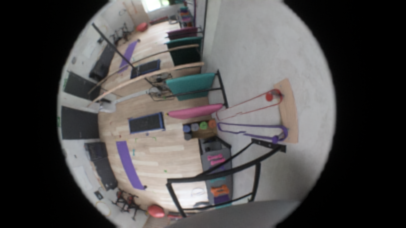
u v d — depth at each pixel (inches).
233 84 27.71
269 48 8.80
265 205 2.99
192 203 64.35
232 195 32.56
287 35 3.55
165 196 65.45
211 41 34.17
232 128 35.03
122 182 64.64
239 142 29.24
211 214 5.01
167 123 77.50
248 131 22.67
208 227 2.42
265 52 10.22
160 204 62.30
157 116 72.38
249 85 19.00
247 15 8.20
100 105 57.22
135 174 68.51
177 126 77.22
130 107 79.32
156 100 79.27
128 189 63.29
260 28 7.88
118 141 73.57
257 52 12.31
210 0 11.28
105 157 61.81
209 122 53.90
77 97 23.67
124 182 65.04
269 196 8.23
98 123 75.77
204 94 66.55
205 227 2.49
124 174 67.45
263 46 9.95
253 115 19.54
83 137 38.05
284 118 9.11
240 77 22.26
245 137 24.64
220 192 32.41
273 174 10.31
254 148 19.54
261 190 12.37
